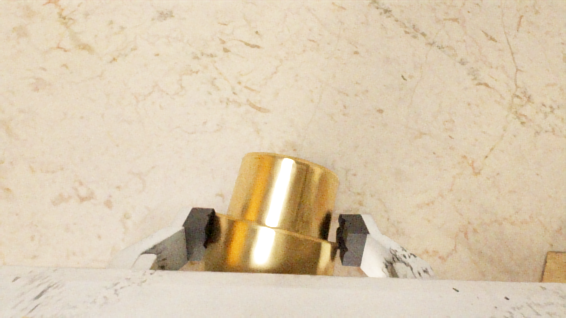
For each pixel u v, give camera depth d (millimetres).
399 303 73
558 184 190
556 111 206
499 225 178
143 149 163
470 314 71
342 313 69
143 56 178
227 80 181
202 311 68
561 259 166
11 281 72
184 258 115
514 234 177
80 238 148
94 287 72
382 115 188
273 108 180
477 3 223
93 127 163
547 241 179
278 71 187
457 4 221
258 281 77
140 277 76
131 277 76
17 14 175
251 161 123
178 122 170
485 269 169
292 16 199
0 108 160
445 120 193
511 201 183
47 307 66
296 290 75
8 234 144
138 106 170
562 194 189
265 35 193
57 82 167
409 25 210
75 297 69
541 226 181
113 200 155
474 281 83
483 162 188
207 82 179
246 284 76
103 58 175
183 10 190
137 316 65
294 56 191
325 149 177
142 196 157
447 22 215
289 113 180
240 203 117
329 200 122
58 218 149
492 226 177
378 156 180
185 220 115
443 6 218
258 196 113
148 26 184
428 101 195
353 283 79
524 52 216
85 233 149
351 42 200
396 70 198
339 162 176
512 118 200
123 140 163
